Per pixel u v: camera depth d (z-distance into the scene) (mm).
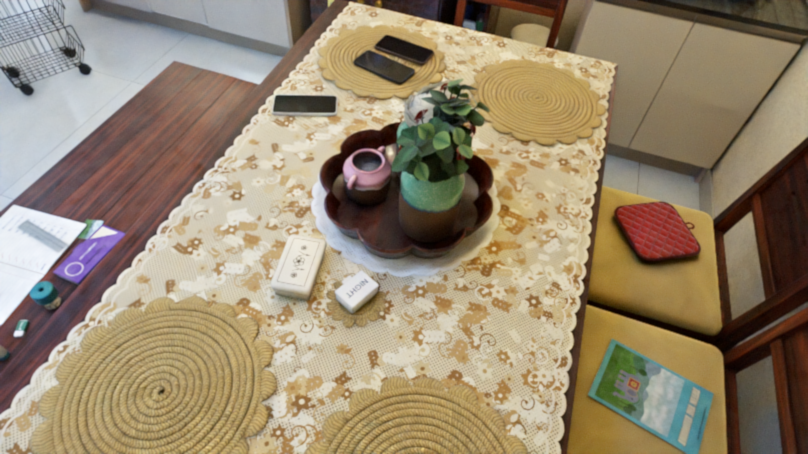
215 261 972
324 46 1430
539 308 947
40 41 2470
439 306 938
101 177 1495
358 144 1154
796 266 1155
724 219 1489
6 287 1247
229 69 2600
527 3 1970
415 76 1365
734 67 1847
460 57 1447
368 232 1025
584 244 1049
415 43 1463
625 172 2290
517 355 887
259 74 2588
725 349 1325
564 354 892
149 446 754
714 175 2155
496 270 996
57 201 1430
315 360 860
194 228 1018
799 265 1147
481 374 861
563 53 1483
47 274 1283
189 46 2706
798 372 1032
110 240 1331
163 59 2622
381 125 1246
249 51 2709
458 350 886
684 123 2067
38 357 836
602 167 1197
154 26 2805
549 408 831
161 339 859
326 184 1060
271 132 1207
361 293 910
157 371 824
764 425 1339
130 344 850
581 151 1227
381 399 818
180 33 2777
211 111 1706
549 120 1280
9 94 2384
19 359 832
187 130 1641
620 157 2348
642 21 1836
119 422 770
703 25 1780
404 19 1554
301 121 1237
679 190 2238
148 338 861
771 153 1734
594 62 1471
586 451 1058
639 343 1210
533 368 873
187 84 1788
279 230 1027
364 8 1579
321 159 1160
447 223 976
